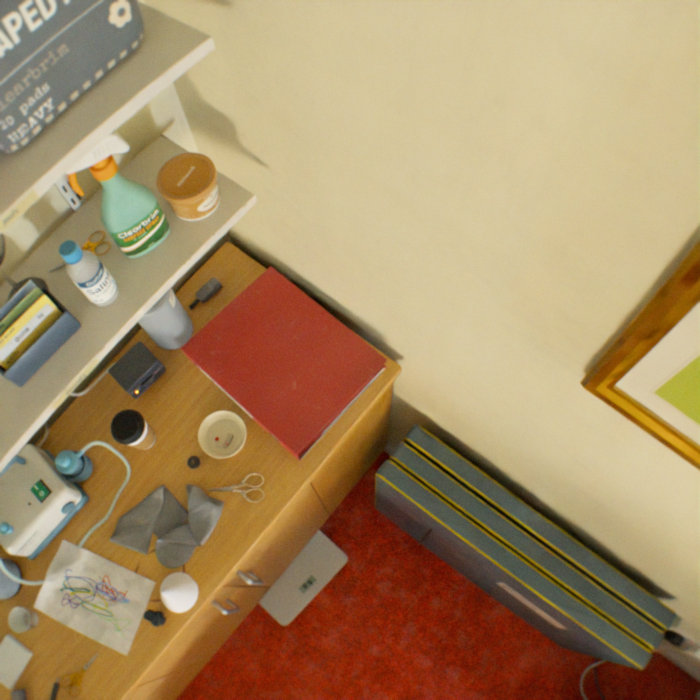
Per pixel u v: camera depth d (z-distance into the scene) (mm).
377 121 655
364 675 1727
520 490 1387
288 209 1010
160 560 1049
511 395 1000
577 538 1386
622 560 1289
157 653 987
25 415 762
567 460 1054
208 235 863
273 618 1795
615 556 1300
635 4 353
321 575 1823
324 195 883
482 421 1193
